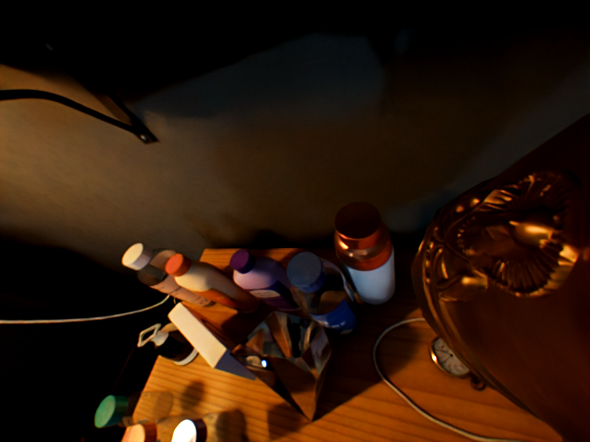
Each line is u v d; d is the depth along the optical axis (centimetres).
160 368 43.7
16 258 129.9
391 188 31.9
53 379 73.5
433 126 23.4
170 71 23.2
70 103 23.6
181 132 29.8
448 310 6.1
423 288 7.6
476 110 21.4
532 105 20.2
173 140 31.3
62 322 76.6
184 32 20.1
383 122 23.9
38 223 71.0
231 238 55.5
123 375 91.9
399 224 38.7
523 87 19.2
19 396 66.7
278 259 49.2
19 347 67.4
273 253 50.6
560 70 17.8
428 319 8.2
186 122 28.3
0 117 33.4
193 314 34.5
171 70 23.1
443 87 20.2
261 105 24.7
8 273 197.9
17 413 66.1
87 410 80.9
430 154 26.2
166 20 19.6
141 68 23.5
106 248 81.4
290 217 42.8
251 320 43.0
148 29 20.4
